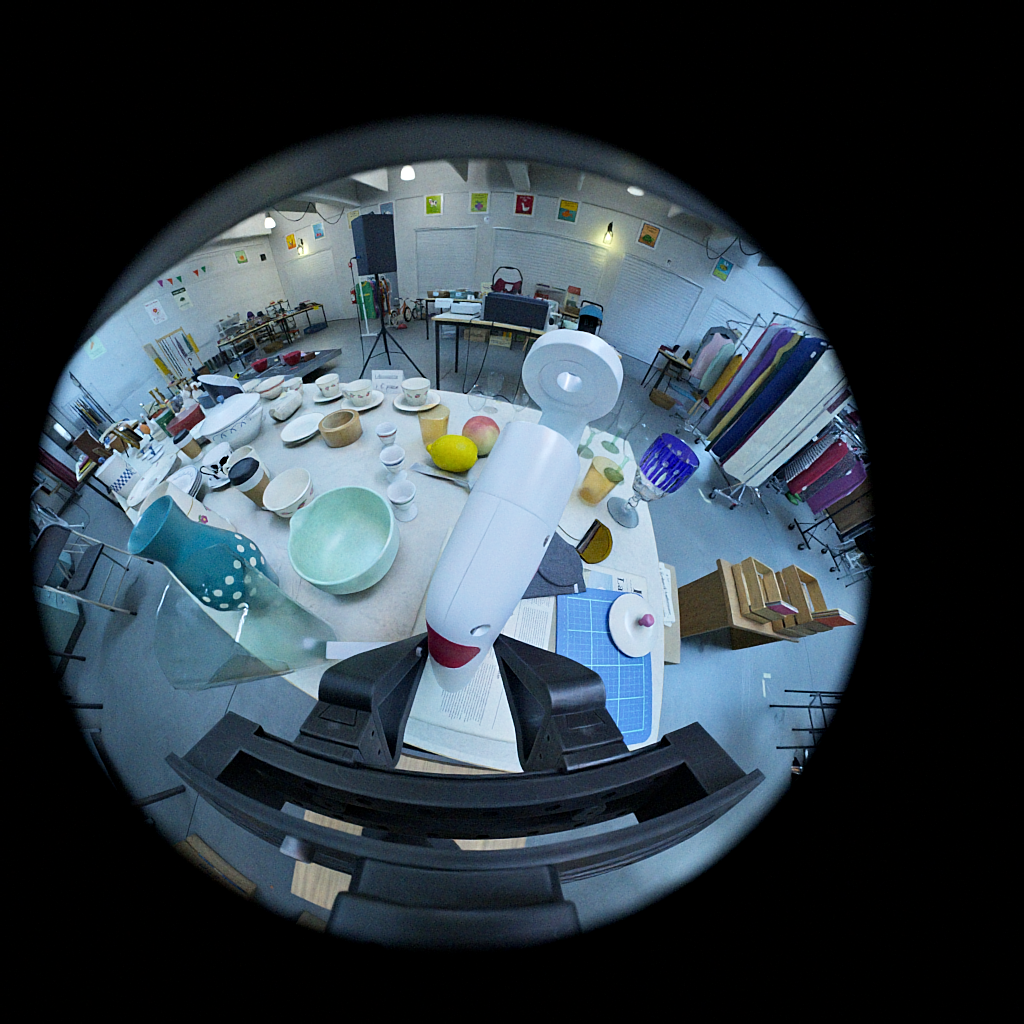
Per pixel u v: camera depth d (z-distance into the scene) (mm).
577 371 81
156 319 1946
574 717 50
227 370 3667
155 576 973
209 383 420
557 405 107
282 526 371
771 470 1010
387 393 626
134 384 2209
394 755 67
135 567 983
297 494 395
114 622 725
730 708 635
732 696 668
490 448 441
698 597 820
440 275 4109
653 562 348
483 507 74
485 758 207
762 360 762
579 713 51
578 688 55
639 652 254
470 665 104
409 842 215
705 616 739
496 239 3044
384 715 79
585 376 81
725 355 1263
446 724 230
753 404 914
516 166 1202
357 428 481
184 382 3340
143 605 848
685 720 666
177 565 151
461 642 79
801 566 1098
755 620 530
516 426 75
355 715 53
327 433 447
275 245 3227
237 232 2000
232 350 4149
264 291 4104
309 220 2724
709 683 741
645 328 3545
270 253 3390
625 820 457
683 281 2212
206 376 438
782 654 709
